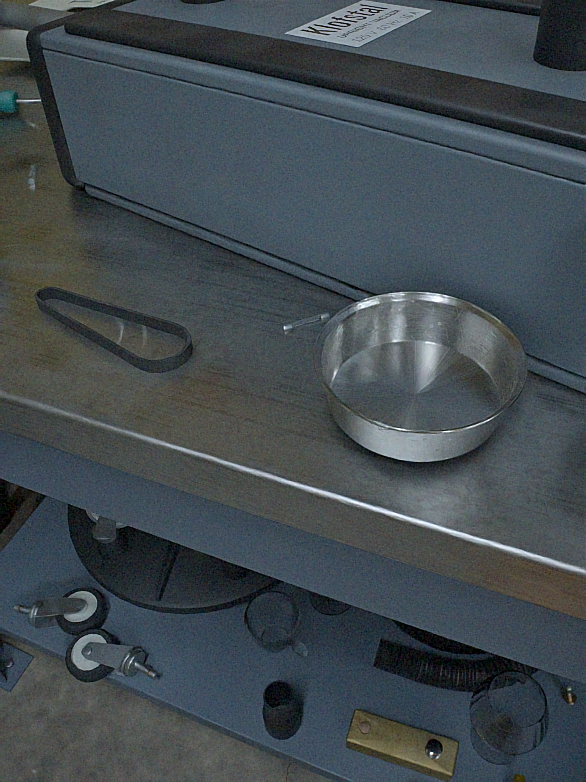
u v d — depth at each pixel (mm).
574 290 343
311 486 344
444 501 333
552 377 387
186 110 440
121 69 456
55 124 543
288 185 424
